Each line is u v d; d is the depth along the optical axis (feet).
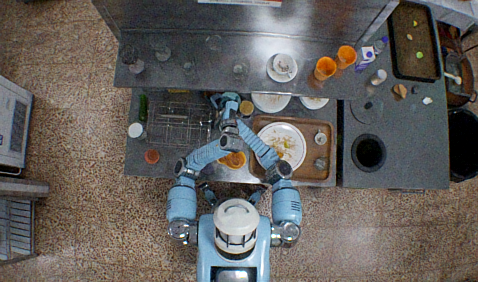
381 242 9.047
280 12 4.447
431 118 6.594
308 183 6.393
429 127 6.568
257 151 5.343
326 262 8.968
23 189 7.685
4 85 7.618
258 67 5.097
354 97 5.060
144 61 5.089
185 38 5.143
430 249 9.019
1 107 7.584
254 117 6.539
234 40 5.148
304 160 6.381
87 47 9.670
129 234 8.998
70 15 9.814
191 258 8.943
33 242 8.530
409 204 9.192
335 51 5.151
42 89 9.490
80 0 9.886
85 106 9.435
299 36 5.069
